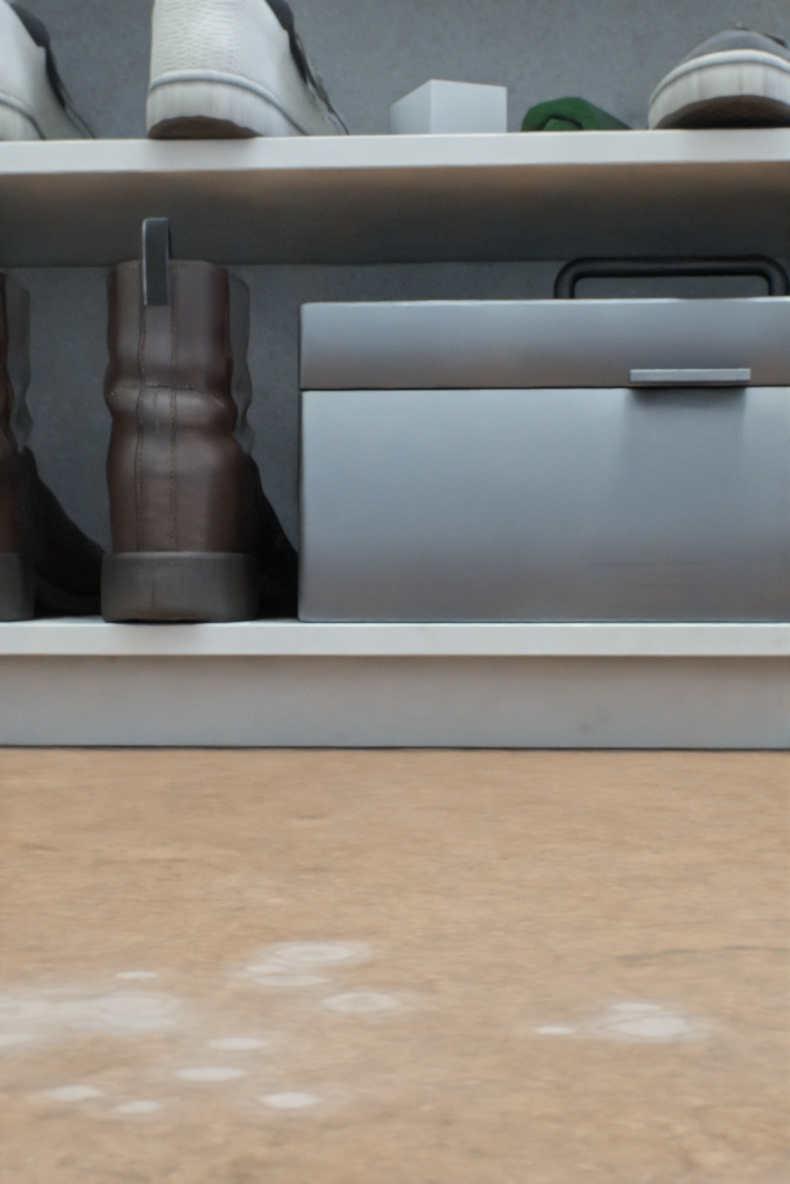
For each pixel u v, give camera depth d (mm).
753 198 1005
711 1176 281
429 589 932
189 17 913
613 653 920
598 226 1086
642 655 920
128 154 933
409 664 955
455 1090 328
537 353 927
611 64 1217
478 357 929
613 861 584
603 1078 336
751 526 921
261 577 1009
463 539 930
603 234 1112
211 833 648
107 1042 362
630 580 925
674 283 1216
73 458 1243
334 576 935
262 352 1234
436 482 931
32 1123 309
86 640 937
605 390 925
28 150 936
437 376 930
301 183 964
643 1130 304
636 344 923
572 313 925
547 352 926
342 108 1228
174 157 931
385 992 404
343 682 957
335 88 1229
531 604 929
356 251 1170
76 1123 309
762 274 1015
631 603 925
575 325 925
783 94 904
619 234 1112
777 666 943
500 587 929
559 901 514
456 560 931
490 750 942
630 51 1216
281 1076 337
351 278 1230
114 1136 302
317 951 447
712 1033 368
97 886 540
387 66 1226
